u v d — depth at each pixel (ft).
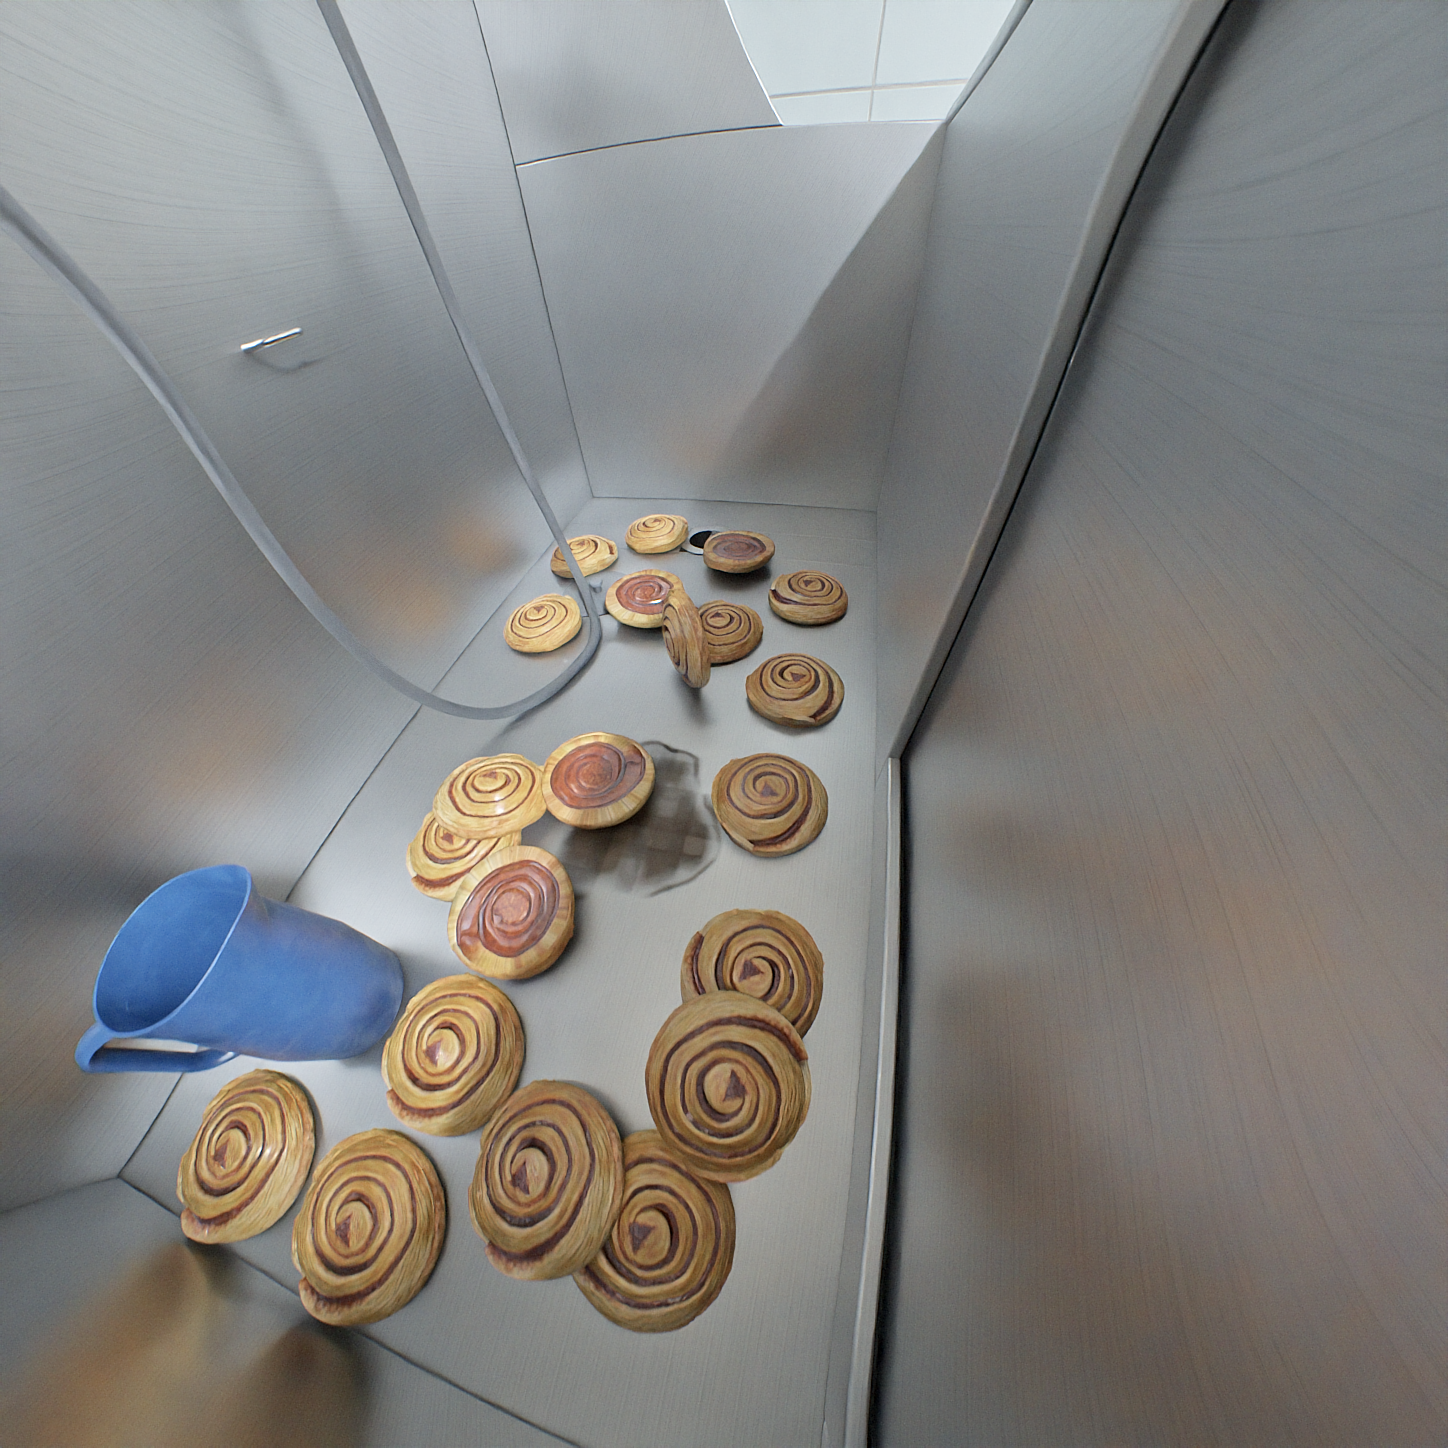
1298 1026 0.207
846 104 1.489
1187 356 0.335
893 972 0.981
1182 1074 0.276
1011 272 0.646
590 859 1.371
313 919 0.947
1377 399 0.197
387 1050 1.024
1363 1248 0.165
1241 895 0.262
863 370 2.004
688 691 1.767
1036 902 0.526
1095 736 0.459
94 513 0.734
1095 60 0.412
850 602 2.052
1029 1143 0.430
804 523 2.506
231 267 0.838
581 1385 0.694
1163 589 0.373
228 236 0.818
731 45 1.193
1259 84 0.283
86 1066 0.632
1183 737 0.336
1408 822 0.173
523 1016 1.119
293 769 1.310
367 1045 1.043
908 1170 0.728
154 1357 0.589
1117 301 0.438
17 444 0.631
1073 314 0.487
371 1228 0.783
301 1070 1.036
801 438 2.327
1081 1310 0.296
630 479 2.718
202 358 0.840
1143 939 0.345
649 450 2.549
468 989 1.100
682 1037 0.948
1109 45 0.392
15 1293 0.630
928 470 1.234
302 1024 0.842
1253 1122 0.218
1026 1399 0.321
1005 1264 0.405
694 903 1.279
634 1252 0.768
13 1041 0.717
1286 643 0.248
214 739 1.068
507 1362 0.714
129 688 0.856
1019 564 0.702
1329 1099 0.184
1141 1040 0.322
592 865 1.360
